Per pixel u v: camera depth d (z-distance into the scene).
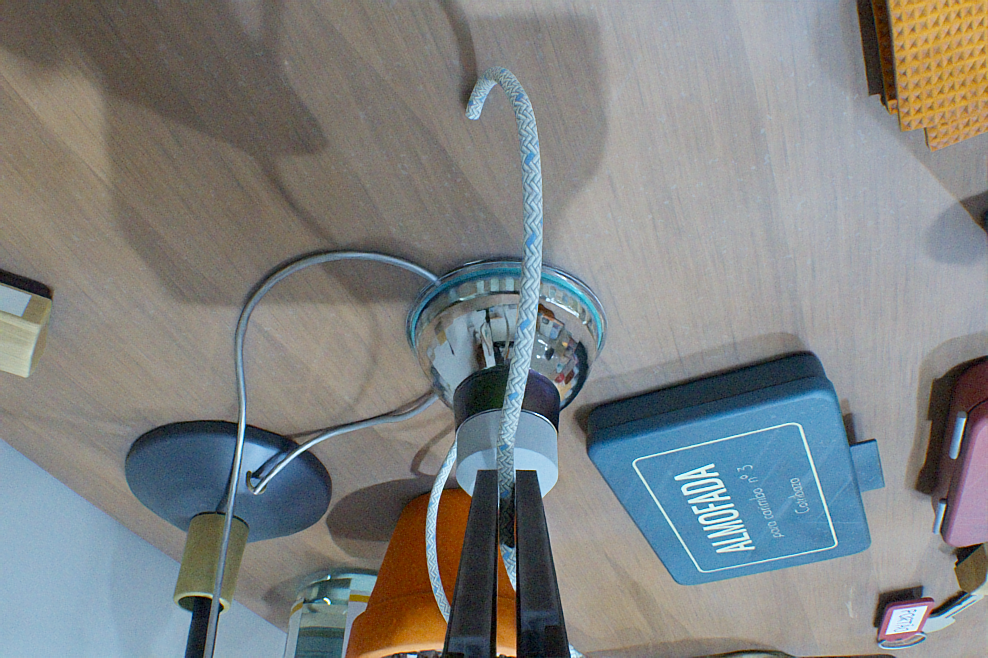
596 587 0.377
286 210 0.209
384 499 0.319
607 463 0.265
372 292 0.231
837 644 0.430
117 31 0.171
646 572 0.364
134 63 0.177
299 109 0.186
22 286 0.226
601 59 0.176
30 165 0.198
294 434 0.286
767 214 0.208
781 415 0.244
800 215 0.208
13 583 0.284
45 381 0.264
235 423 0.281
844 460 0.262
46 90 0.182
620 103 0.184
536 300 0.138
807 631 0.416
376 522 0.333
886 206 0.205
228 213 0.210
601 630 0.415
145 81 0.181
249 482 0.278
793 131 0.189
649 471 0.268
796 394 0.238
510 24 0.170
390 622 0.267
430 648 0.259
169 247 0.219
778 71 0.177
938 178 0.198
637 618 0.403
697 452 0.259
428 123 0.189
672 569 0.322
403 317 0.239
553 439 0.209
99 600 0.321
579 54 0.175
